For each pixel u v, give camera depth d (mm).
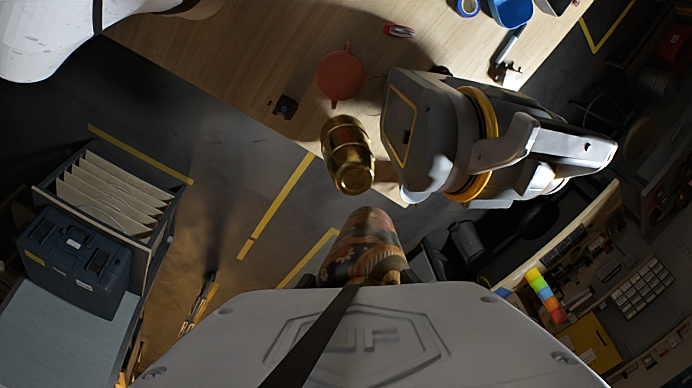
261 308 75
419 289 85
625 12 1073
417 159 315
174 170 1499
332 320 55
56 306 905
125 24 373
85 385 776
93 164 1219
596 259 1444
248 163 1547
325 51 482
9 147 1104
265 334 57
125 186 1278
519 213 2129
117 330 1101
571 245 1234
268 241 1955
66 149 1253
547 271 1367
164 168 1479
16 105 967
